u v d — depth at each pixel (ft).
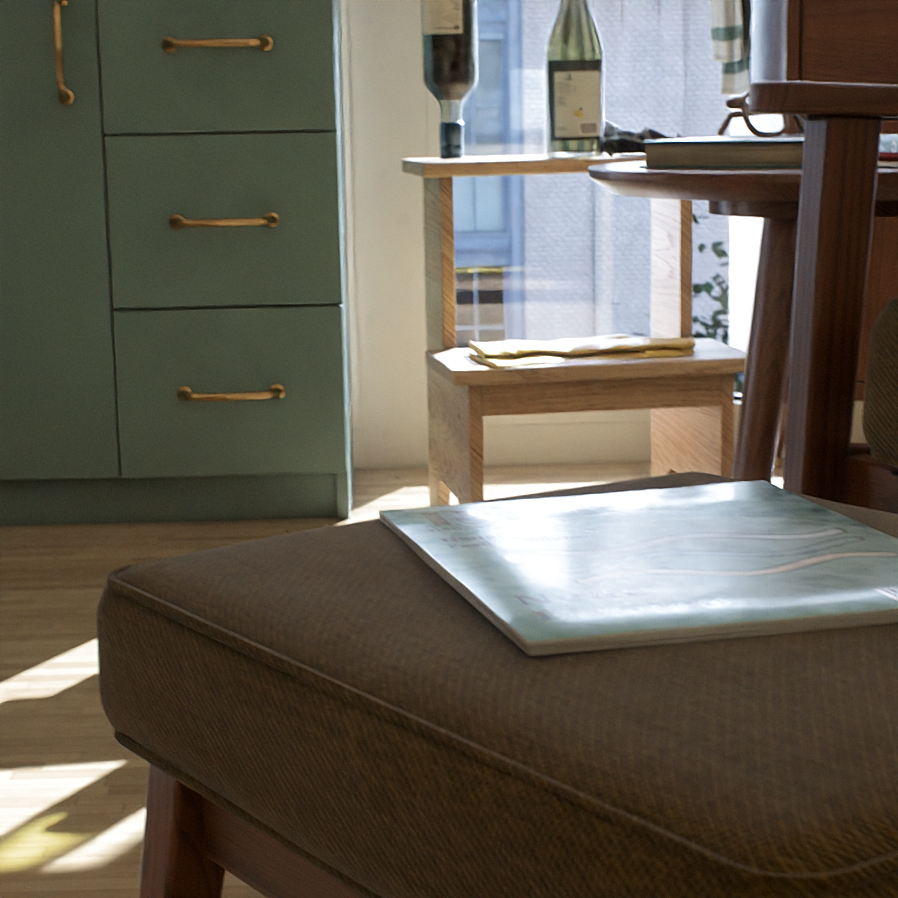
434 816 2.260
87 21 8.504
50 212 8.646
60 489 8.975
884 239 8.649
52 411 8.804
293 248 8.707
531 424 10.226
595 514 3.226
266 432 8.851
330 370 8.809
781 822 1.918
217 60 8.551
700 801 1.979
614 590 2.686
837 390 4.354
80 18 8.501
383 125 9.933
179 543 8.572
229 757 2.711
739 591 2.663
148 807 3.144
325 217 8.687
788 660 2.386
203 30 8.526
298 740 2.528
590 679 2.346
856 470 4.355
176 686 2.839
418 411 10.200
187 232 8.680
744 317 9.641
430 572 2.919
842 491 4.404
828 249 4.283
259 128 8.608
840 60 8.504
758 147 5.082
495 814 2.160
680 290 8.718
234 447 8.859
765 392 5.125
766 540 2.988
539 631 2.474
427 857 2.284
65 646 6.969
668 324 8.928
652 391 8.142
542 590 2.696
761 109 4.208
